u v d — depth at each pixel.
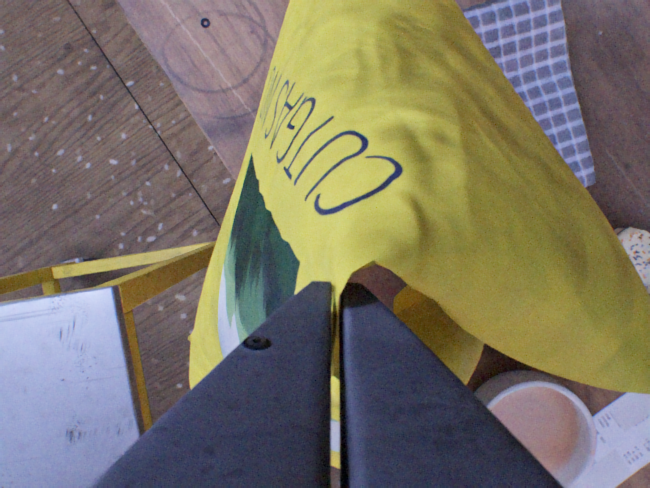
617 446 0.481
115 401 0.471
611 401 0.479
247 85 0.458
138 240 1.321
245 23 0.455
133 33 1.292
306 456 0.071
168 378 1.342
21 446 0.471
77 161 1.307
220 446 0.072
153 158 1.310
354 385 0.087
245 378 0.087
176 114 1.305
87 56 1.293
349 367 0.093
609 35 0.461
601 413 0.479
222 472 0.068
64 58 1.293
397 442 0.075
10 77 1.293
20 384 0.468
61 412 0.470
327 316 0.109
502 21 0.385
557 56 0.401
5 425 0.470
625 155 0.467
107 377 0.469
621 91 0.464
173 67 0.456
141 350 1.336
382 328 0.105
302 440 0.074
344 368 0.095
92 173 1.309
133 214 1.317
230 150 0.461
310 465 0.070
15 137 1.301
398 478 0.069
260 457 0.071
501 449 0.075
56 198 1.311
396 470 0.070
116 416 0.471
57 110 1.299
